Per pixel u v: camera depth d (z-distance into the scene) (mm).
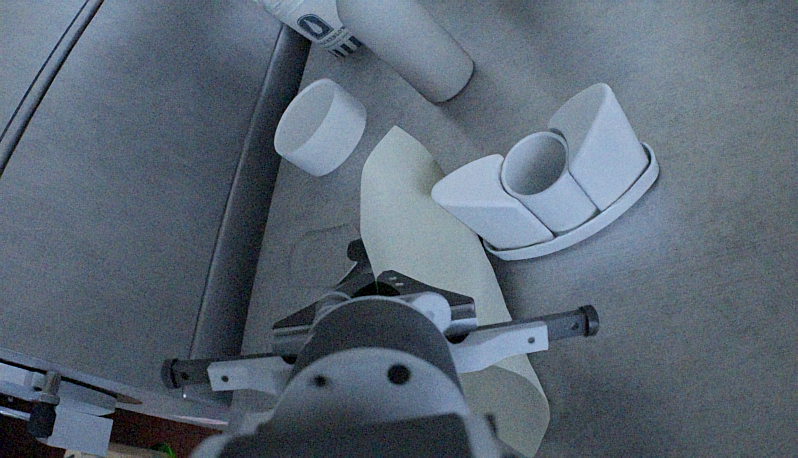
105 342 431
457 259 304
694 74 291
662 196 276
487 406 294
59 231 421
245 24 692
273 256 533
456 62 423
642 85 316
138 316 466
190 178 560
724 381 212
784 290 209
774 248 220
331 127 493
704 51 291
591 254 293
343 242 448
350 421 121
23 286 381
